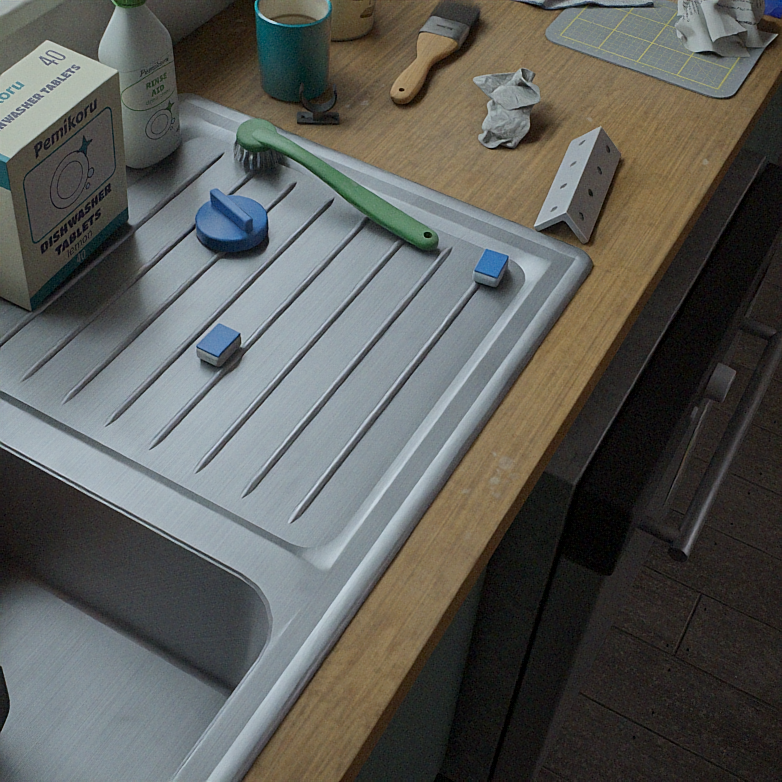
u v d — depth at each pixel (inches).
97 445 35.20
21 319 38.78
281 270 41.36
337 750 29.01
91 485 34.02
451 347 39.23
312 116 47.38
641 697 69.65
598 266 42.37
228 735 28.99
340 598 31.88
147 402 36.70
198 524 33.31
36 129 35.06
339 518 34.07
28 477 35.22
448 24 52.05
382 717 29.97
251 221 41.30
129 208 43.19
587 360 39.01
